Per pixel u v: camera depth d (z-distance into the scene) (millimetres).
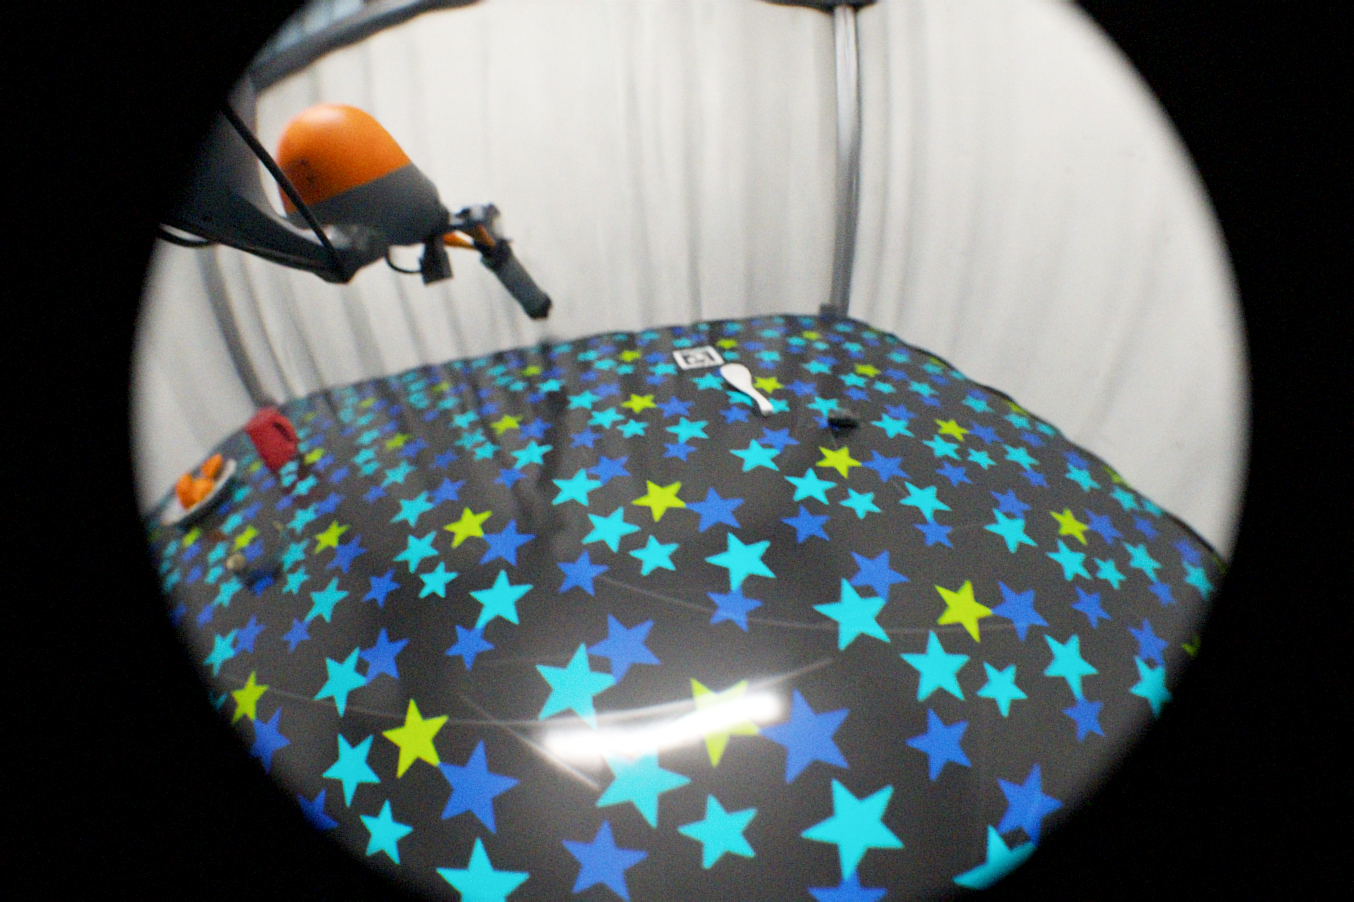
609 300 831
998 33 252
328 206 178
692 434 446
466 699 165
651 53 542
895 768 121
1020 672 145
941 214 547
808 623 220
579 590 254
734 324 870
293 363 638
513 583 256
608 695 181
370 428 495
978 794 90
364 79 385
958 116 417
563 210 688
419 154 526
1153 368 224
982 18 259
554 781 128
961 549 253
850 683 176
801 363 634
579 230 726
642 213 733
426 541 288
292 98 320
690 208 752
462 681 176
